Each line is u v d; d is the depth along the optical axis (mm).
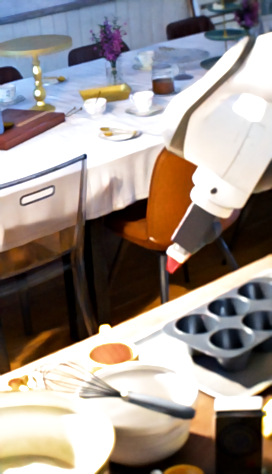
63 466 1354
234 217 3589
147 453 1360
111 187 3485
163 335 1781
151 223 3437
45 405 1397
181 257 1473
